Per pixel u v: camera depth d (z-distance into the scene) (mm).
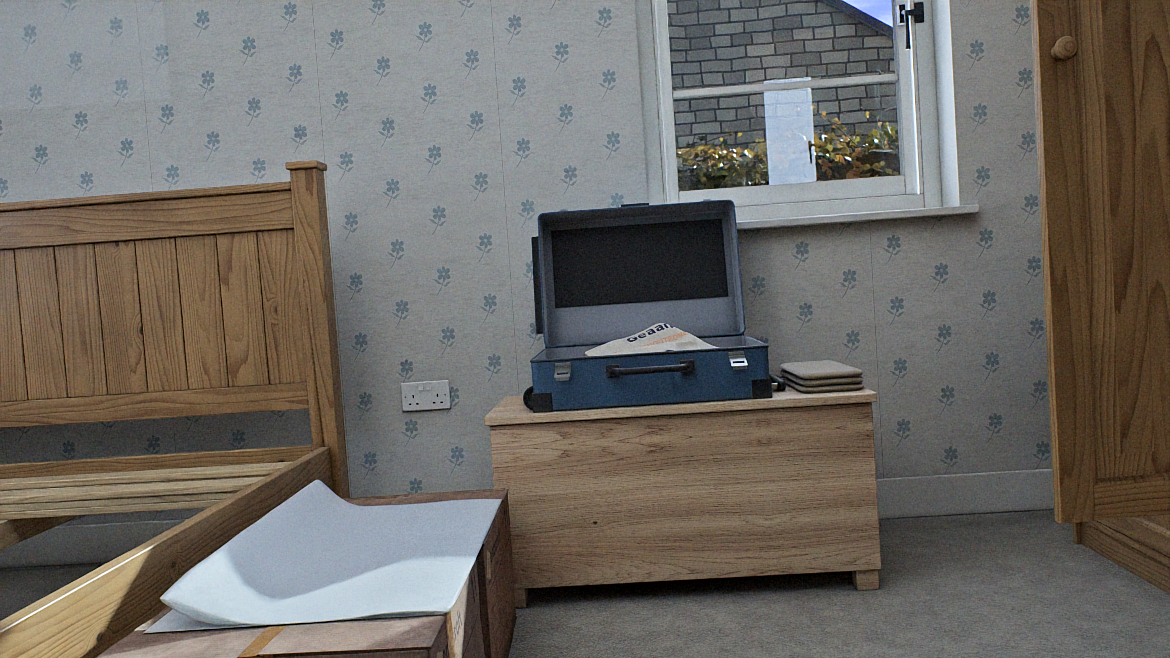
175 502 2185
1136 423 1432
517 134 2736
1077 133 1407
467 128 2742
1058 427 1423
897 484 2722
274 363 2471
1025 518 2639
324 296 2430
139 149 2787
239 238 2460
